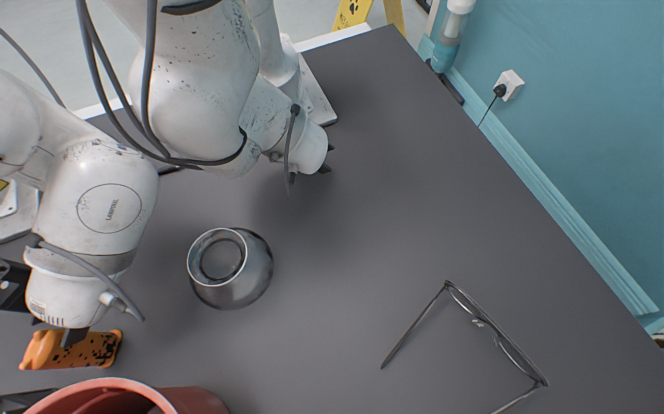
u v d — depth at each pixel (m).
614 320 0.400
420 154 0.516
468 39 1.400
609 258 1.137
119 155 0.254
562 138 1.146
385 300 0.413
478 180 0.493
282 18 1.928
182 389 0.317
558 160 1.196
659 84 0.825
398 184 0.491
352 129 0.540
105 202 0.244
